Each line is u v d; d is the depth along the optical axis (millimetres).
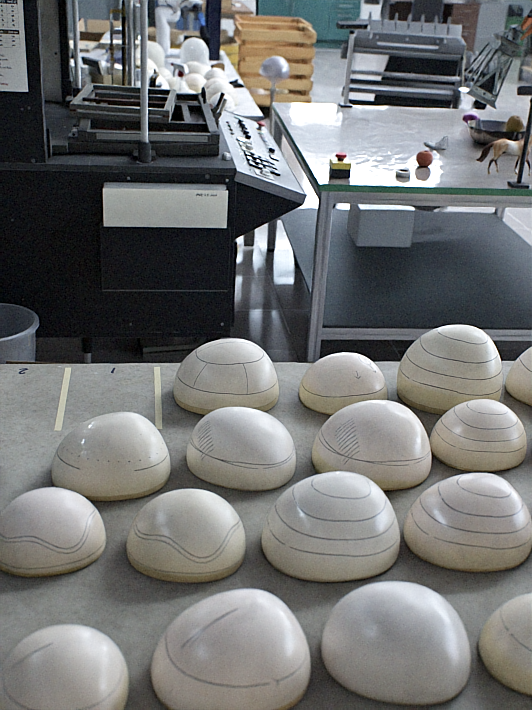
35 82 2608
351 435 1420
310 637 1124
